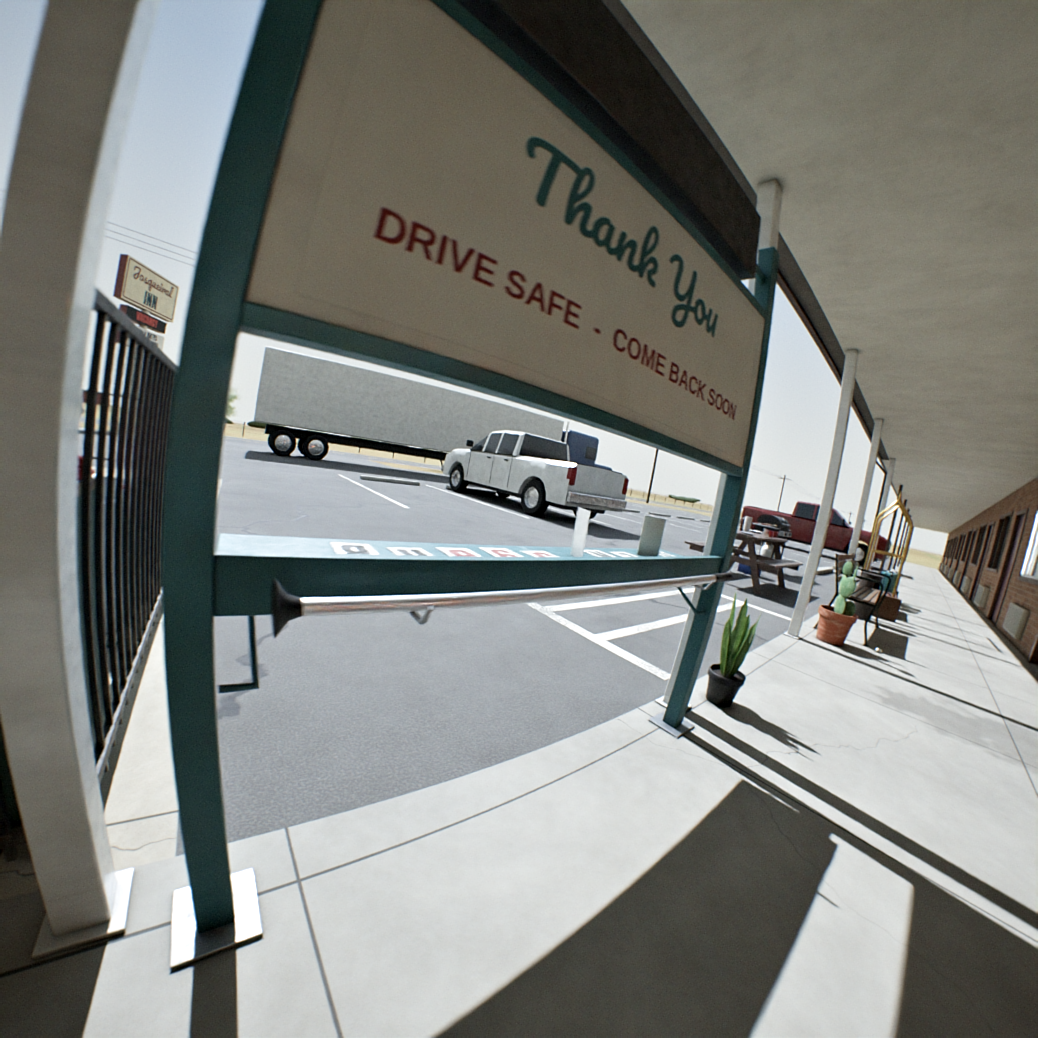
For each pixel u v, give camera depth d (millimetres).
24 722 437
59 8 313
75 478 491
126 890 588
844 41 890
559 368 844
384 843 886
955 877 880
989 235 1382
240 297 469
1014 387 2598
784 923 770
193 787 535
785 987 625
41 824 458
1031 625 3606
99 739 765
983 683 2559
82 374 472
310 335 538
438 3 507
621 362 959
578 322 850
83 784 499
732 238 1149
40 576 434
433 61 534
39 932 479
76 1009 409
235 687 581
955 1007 558
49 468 424
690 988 626
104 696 833
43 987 416
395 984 578
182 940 545
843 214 1592
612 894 839
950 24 752
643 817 1116
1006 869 895
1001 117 922
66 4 316
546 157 708
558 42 633
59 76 333
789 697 2065
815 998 600
